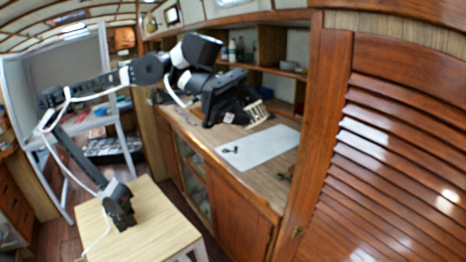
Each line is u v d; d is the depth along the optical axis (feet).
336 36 0.820
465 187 0.395
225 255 4.073
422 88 0.539
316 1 0.817
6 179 2.808
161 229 2.120
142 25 9.638
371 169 0.865
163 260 1.761
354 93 0.865
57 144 6.393
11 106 2.454
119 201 1.820
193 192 5.367
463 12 0.227
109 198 1.756
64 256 3.378
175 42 8.920
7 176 2.896
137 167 7.167
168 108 4.481
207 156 2.725
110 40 10.759
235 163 2.515
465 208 0.382
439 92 0.471
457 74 0.369
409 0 0.429
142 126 5.396
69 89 1.273
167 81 1.123
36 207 3.932
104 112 4.126
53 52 3.875
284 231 1.770
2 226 2.199
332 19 0.840
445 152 0.497
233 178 2.251
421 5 0.392
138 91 4.936
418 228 0.630
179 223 2.216
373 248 0.925
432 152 0.552
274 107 4.328
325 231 1.256
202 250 2.203
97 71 4.993
